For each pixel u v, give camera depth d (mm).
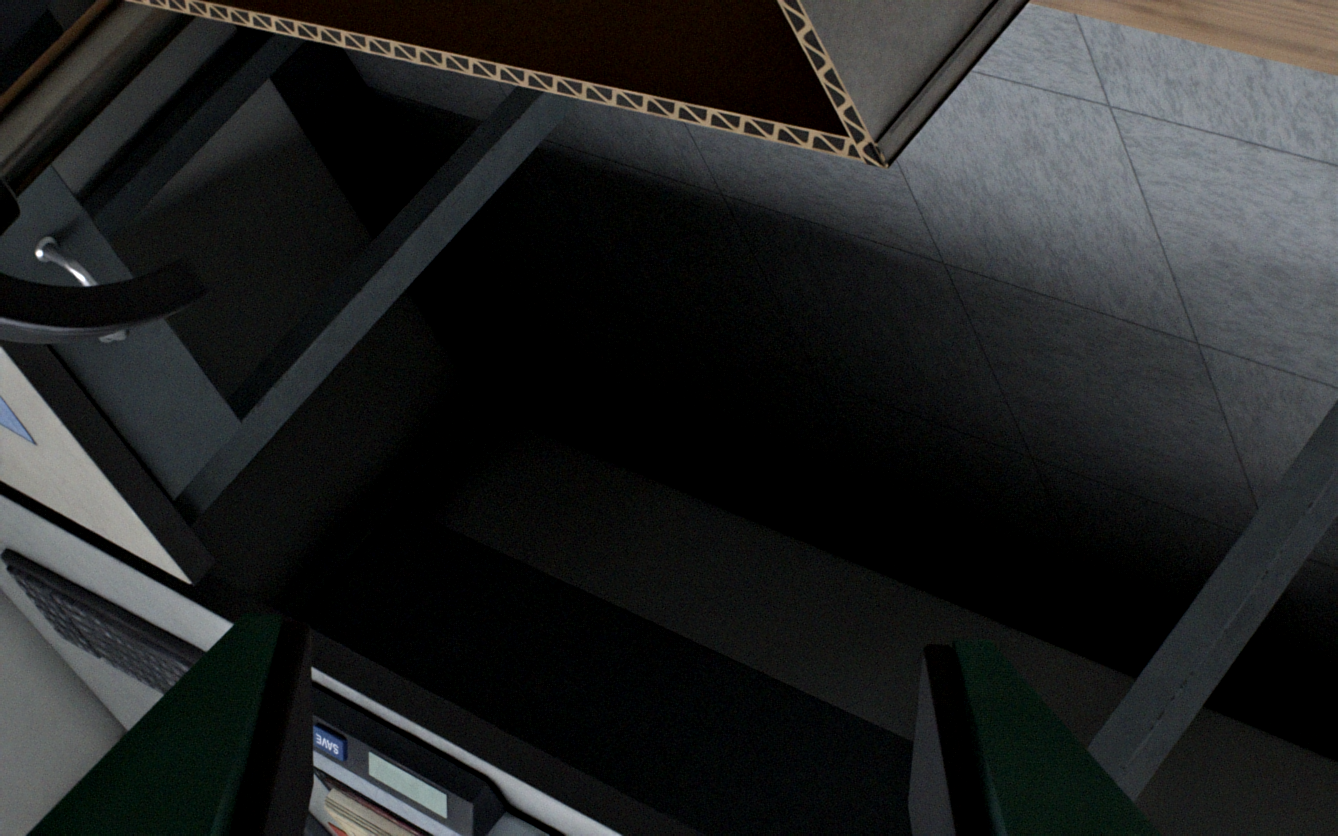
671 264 3111
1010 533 3078
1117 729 2003
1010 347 2735
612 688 3092
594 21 426
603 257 3221
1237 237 2310
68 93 640
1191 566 2846
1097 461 2803
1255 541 2067
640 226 3086
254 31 3093
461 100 3135
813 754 2918
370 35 455
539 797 2152
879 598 3112
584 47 422
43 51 2869
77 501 2433
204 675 175
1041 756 168
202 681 174
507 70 430
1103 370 2646
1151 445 2699
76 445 2260
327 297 2485
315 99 3231
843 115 373
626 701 3071
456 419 3482
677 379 3363
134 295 630
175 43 3067
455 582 3303
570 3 433
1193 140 2241
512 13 439
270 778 167
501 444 3531
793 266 2912
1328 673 2799
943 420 2965
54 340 659
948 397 2914
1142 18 765
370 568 3377
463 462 3536
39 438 2334
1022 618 3007
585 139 3002
